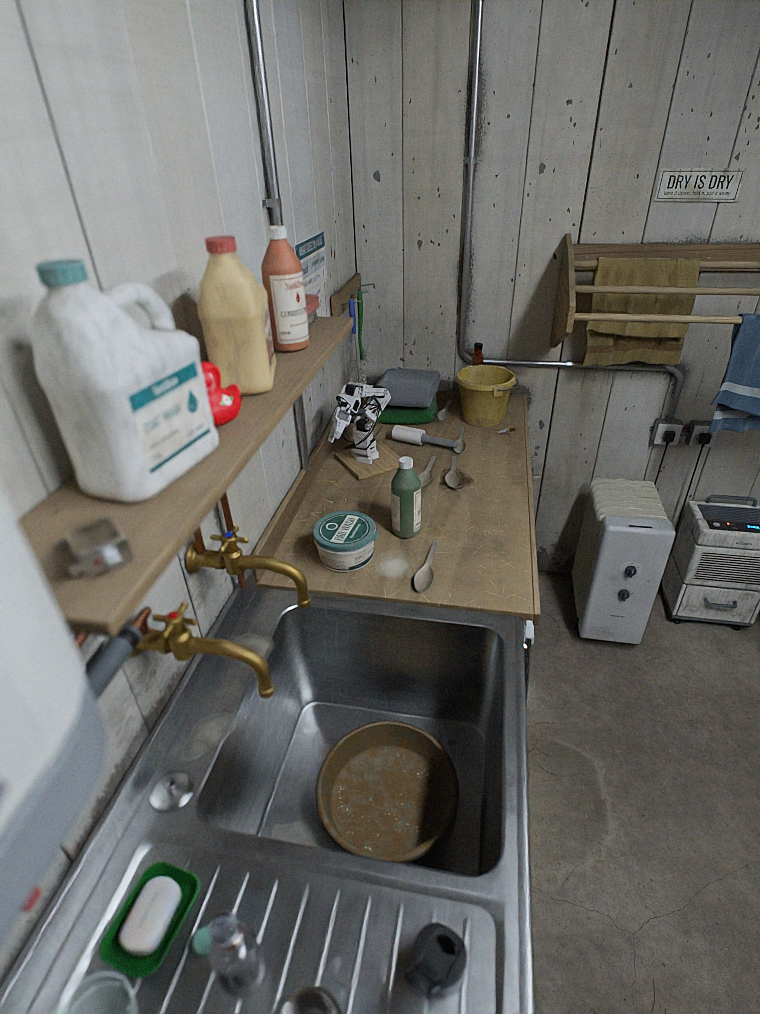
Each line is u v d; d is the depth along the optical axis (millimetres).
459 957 693
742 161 1689
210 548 1110
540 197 1837
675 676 2164
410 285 2066
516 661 1113
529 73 1670
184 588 1023
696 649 2271
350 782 1244
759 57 1558
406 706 1379
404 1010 684
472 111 1723
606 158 1747
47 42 626
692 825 1708
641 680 2154
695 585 2251
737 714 2019
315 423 1732
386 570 1343
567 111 1702
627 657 2247
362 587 1298
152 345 615
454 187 1867
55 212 657
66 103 660
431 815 1180
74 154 678
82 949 740
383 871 807
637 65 1614
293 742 1339
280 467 1461
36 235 632
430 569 1326
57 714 346
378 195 1923
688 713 2028
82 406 585
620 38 1589
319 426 1776
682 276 1753
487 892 781
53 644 346
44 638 334
